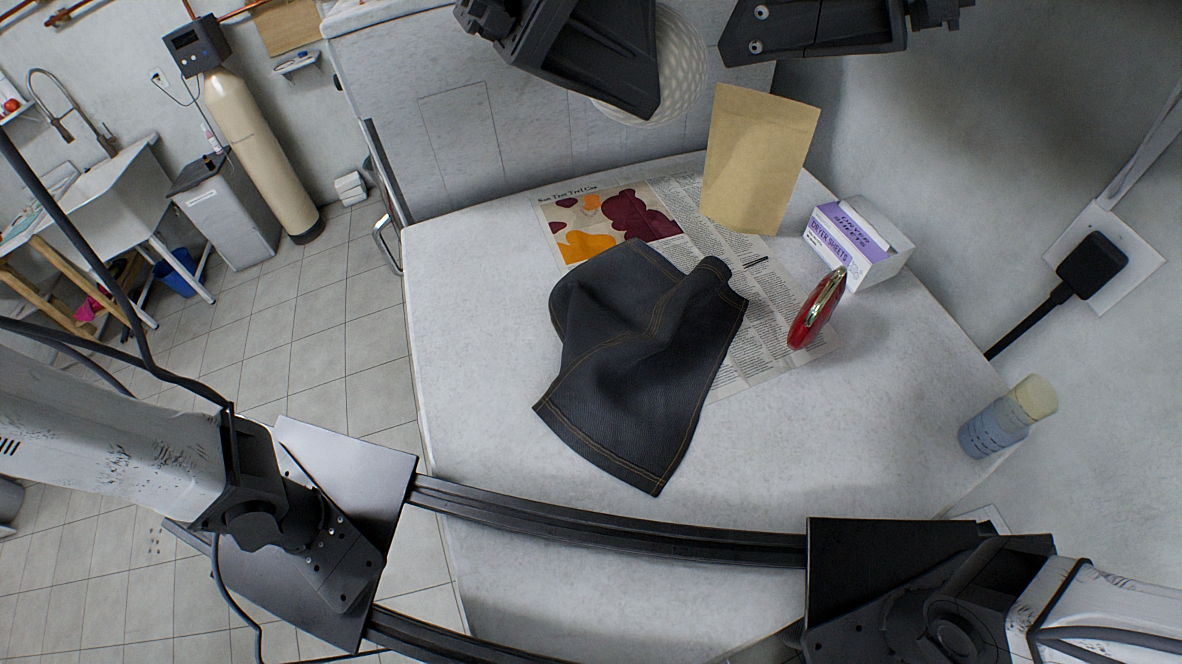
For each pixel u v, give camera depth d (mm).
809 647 254
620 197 648
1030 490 482
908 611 233
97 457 142
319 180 2229
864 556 298
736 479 387
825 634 258
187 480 188
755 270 546
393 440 1441
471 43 482
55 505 1183
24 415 108
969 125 457
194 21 1135
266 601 289
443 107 538
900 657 230
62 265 1290
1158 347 278
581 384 423
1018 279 456
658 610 321
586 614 322
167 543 1152
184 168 1690
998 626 143
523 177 685
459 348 495
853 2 109
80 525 1145
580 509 353
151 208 1485
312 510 315
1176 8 171
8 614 848
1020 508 502
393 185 603
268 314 1845
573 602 329
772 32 136
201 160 1708
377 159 559
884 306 501
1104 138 287
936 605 187
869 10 107
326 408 1524
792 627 758
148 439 172
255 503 232
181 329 1825
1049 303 397
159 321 1877
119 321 1907
